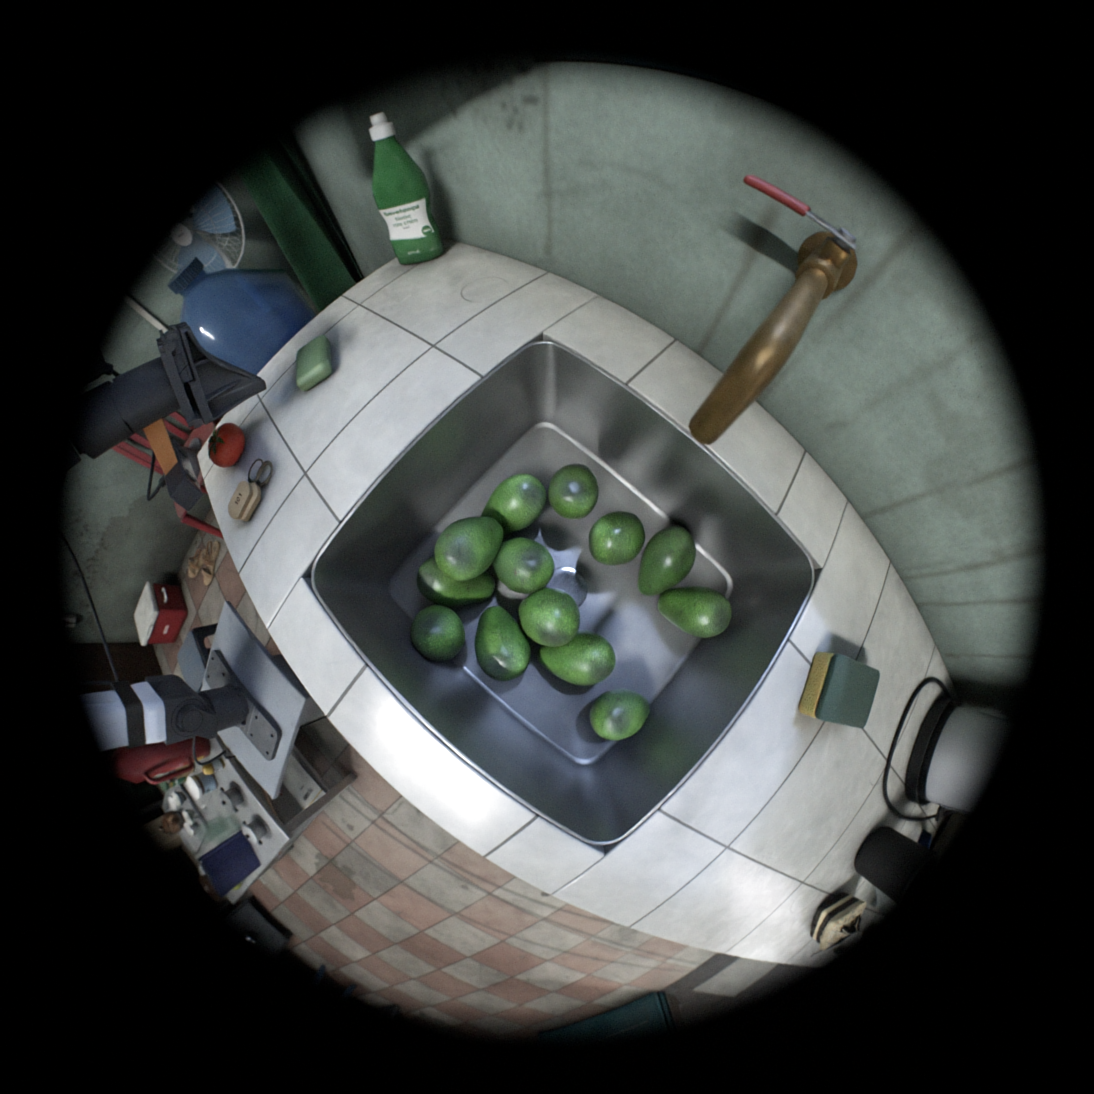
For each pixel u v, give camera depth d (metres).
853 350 0.148
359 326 0.292
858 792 0.191
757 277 0.165
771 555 0.295
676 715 0.300
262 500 0.249
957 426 0.103
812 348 0.179
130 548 0.661
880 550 0.246
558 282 0.303
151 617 0.731
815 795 0.196
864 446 0.200
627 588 0.402
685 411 0.267
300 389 0.275
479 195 0.234
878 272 0.087
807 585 0.245
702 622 0.327
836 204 0.073
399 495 0.295
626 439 0.345
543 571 0.328
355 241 0.452
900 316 0.096
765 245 0.136
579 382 0.315
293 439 0.262
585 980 0.640
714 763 0.210
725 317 0.223
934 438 0.128
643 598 0.399
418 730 0.215
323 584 0.250
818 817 0.189
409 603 0.395
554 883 0.186
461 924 0.736
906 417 0.143
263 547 0.240
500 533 0.348
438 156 0.188
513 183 0.202
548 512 0.419
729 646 0.311
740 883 0.177
